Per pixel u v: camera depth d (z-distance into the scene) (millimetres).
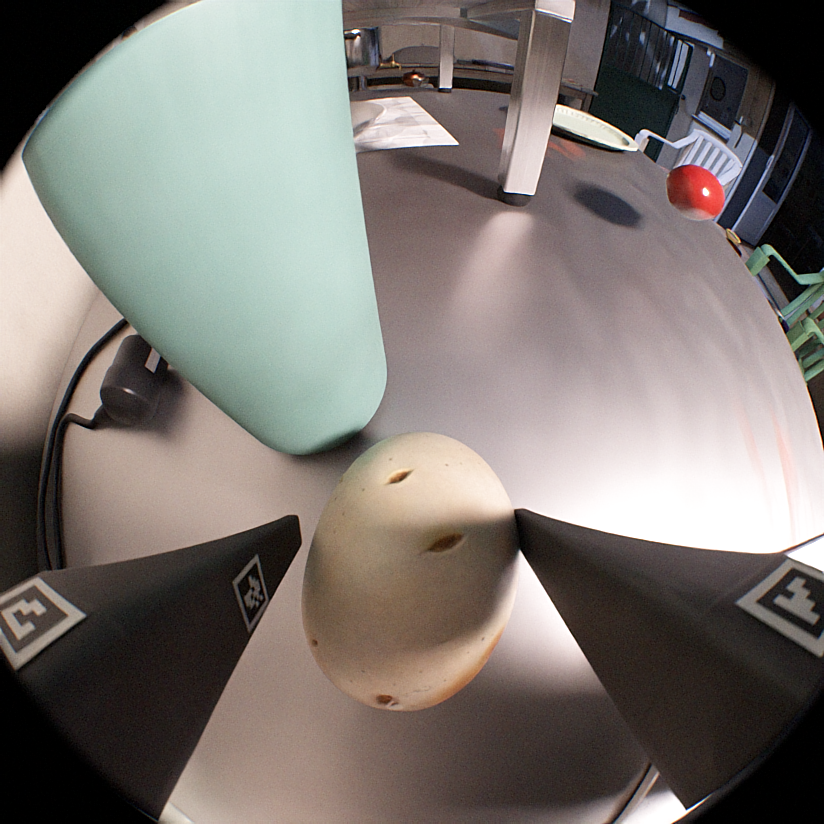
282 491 131
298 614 111
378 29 502
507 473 135
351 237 64
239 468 134
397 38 1143
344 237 61
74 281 161
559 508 129
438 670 60
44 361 137
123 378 113
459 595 66
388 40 1156
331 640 63
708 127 1141
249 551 58
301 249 52
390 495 76
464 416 145
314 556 78
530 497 131
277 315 60
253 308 54
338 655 62
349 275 71
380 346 116
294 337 68
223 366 64
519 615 112
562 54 86
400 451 88
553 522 73
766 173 812
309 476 134
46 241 100
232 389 74
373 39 534
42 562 94
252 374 70
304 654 104
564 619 55
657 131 1620
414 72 810
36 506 116
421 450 88
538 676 100
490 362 156
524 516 85
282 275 53
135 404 119
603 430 143
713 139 676
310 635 69
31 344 115
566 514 128
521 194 203
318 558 76
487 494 82
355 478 85
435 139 269
